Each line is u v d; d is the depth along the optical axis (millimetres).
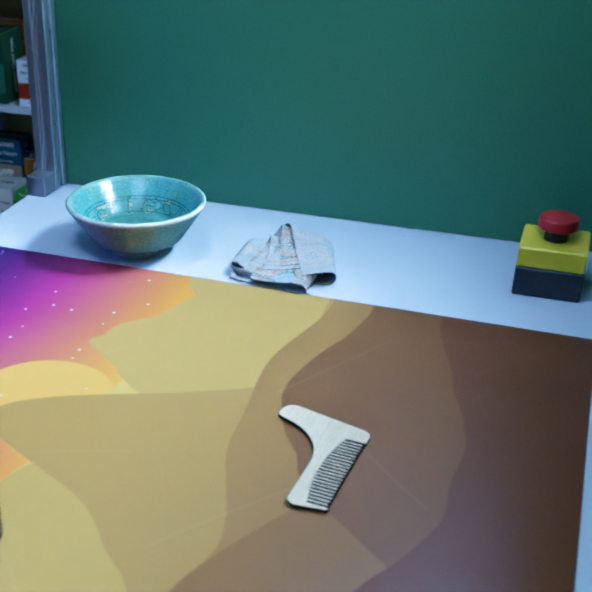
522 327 1007
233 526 742
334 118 1199
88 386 915
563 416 865
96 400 894
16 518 752
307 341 984
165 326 1014
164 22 1220
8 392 907
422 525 741
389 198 1222
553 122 1111
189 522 746
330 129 1208
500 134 1138
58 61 1296
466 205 1191
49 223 1255
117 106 1296
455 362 946
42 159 1341
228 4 1181
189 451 825
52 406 886
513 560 707
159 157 1309
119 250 1130
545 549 716
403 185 1207
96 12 1245
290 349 970
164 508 761
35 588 687
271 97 1215
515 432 844
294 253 1121
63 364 950
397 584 687
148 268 1137
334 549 719
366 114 1183
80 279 1111
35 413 877
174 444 834
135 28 1237
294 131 1225
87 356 963
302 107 1207
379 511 755
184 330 1006
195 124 1268
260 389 908
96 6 1242
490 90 1119
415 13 1110
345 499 768
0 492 780
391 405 882
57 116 1322
